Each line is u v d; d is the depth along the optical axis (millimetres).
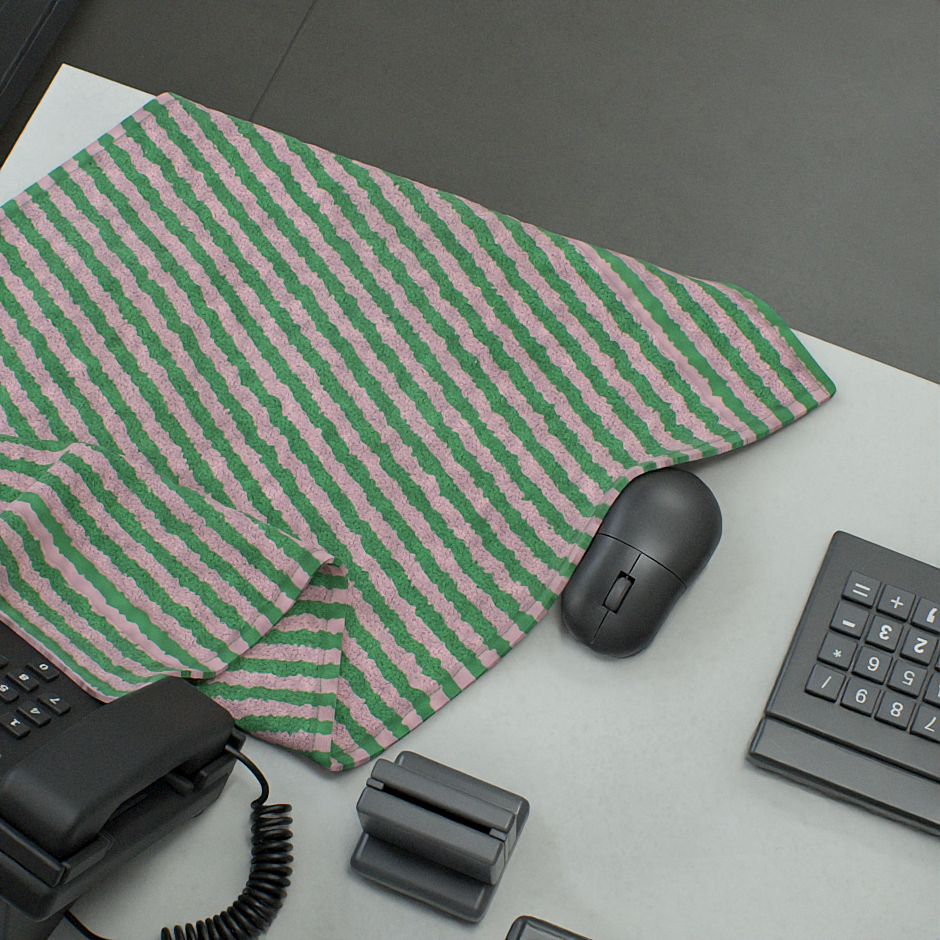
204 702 1113
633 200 2121
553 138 2148
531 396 1235
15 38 1930
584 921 1129
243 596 1185
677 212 2115
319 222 1278
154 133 1301
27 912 991
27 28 1933
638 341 1247
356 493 1215
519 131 2151
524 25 2197
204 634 1178
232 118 1306
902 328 2067
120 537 1200
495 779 1158
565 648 1184
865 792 1133
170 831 1096
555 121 2155
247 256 1270
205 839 1148
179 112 1305
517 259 1265
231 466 1222
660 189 2125
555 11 2203
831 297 2080
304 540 1205
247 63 2186
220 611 1183
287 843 1128
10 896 993
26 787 990
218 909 1133
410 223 1276
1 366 1245
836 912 1128
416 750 1164
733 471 1220
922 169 2130
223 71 2183
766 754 1142
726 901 1131
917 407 1233
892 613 1169
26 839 987
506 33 2194
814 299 2079
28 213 1283
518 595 1189
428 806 1087
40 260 1267
